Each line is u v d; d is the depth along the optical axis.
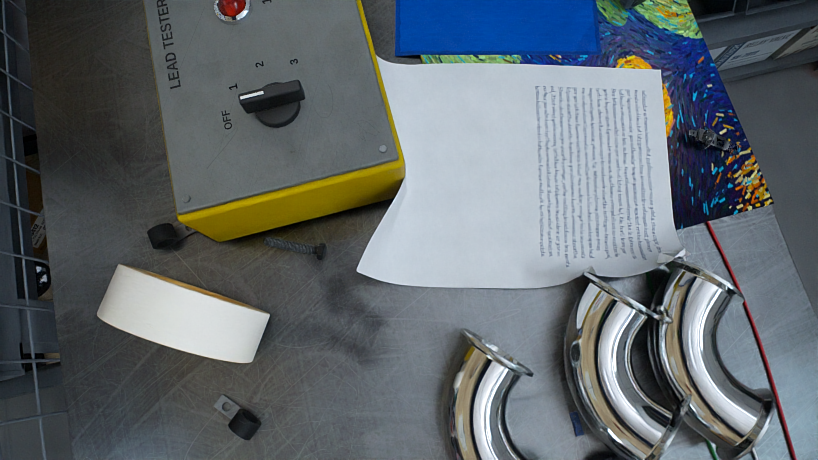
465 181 0.454
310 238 0.449
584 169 0.455
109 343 0.432
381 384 0.422
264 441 0.414
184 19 0.390
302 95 0.358
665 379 0.387
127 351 0.430
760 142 1.416
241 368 0.426
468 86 0.474
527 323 0.431
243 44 0.384
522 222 0.446
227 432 0.415
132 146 0.470
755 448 0.407
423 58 0.481
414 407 0.418
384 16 0.495
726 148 0.448
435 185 0.456
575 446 0.410
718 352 0.382
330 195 0.392
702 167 0.455
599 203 0.448
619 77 0.474
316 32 0.386
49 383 1.126
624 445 0.363
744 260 0.440
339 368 0.425
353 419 0.416
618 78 0.474
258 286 0.441
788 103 1.440
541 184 0.453
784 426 0.408
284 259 0.445
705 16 1.066
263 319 0.374
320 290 0.439
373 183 0.391
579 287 0.437
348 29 0.386
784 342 0.424
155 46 0.385
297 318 0.434
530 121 0.466
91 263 0.447
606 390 0.371
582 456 0.408
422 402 0.418
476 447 0.363
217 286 0.441
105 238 0.451
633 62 0.478
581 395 0.382
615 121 0.465
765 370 0.420
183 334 0.326
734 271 0.438
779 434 0.409
